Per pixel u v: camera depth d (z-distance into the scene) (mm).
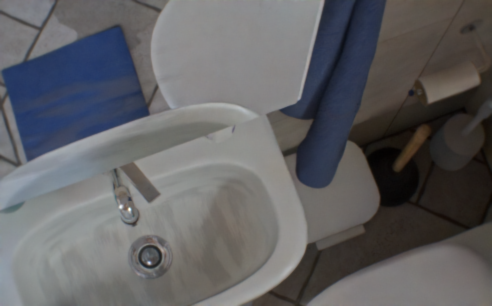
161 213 1449
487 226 1772
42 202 1334
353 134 2068
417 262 1712
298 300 2144
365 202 1909
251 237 1434
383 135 2214
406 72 1719
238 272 1423
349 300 1695
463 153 2078
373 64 1586
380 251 2168
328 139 1441
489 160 2197
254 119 1364
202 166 1357
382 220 2184
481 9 1504
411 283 1701
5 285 1307
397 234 2177
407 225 2182
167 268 1433
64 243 1427
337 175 1918
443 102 2098
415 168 2163
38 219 1329
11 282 1309
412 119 2150
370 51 1196
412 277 1704
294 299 2142
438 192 2200
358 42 1166
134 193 1380
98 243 1439
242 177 1396
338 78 1263
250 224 1437
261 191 1375
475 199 2197
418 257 1715
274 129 1764
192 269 1433
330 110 1347
